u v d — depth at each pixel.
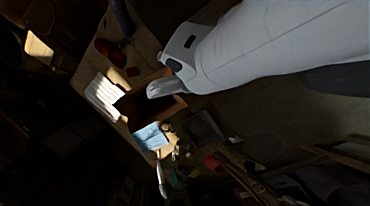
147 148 0.759
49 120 1.586
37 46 0.598
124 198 1.593
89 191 1.471
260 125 1.202
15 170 1.006
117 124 0.758
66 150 1.031
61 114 1.681
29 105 1.533
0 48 0.936
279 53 0.058
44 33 0.513
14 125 0.988
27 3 0.441
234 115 1.230
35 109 1.525
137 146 0.787
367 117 0.963
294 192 1.079
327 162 0.996
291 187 1.081
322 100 0.998
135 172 1.986
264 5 0.054
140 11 1.090
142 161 1.841
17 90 1.286
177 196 1.707
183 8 1.002
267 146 1.265
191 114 0.606
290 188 1.064
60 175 1.344
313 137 1.121
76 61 0.806
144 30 0.514
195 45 0.119
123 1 0.351
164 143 0.704
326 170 0.943
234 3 0.428
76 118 1.850
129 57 0.576
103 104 0.712
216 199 1.510
